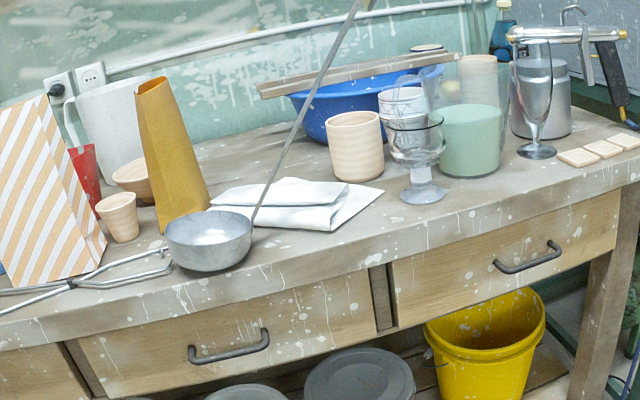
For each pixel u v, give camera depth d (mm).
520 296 1068
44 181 571
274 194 688
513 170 691
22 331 540
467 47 1183
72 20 957
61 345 603
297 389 1232
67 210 586
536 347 1184
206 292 575
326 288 643
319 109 866
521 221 643
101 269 618
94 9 962
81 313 549
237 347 648
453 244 663
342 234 610
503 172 691
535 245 701
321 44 1105
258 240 633
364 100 827
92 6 959
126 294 559
